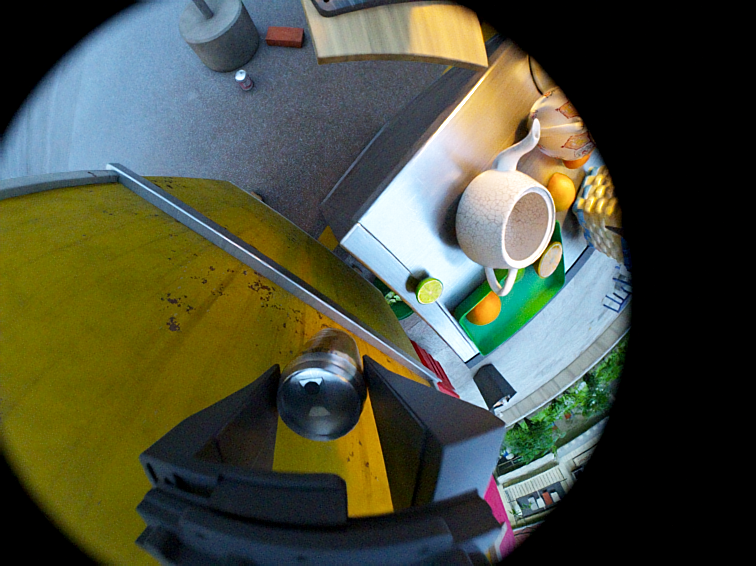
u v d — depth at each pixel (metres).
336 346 0.106
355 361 0.096
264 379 0.088
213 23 0.292
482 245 0.144
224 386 0.135
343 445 0.153
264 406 0.080
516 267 0.128
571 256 0.158
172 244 0.212
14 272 0.057
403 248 0.216
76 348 0.076
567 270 0.180
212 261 0.242
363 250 0.224
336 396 0.080
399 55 0.088
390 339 0.470
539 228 0.116
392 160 0.224
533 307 0.216
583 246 0.138
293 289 0.312
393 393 0.056
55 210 0.108
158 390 0.100
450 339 0.296
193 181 0.430
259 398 0.077
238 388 0.141
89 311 0.096
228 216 0.391
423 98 0.278
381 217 0.199
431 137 0.140
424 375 0.425
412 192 0.178
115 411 0.073
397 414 0.052
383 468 0.151
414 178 0.169
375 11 0.060
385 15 0.061
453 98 0.129
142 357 0.107
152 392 0.097
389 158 0.246
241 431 0.057
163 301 0.151
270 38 0.438
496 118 0.103
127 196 0.212
